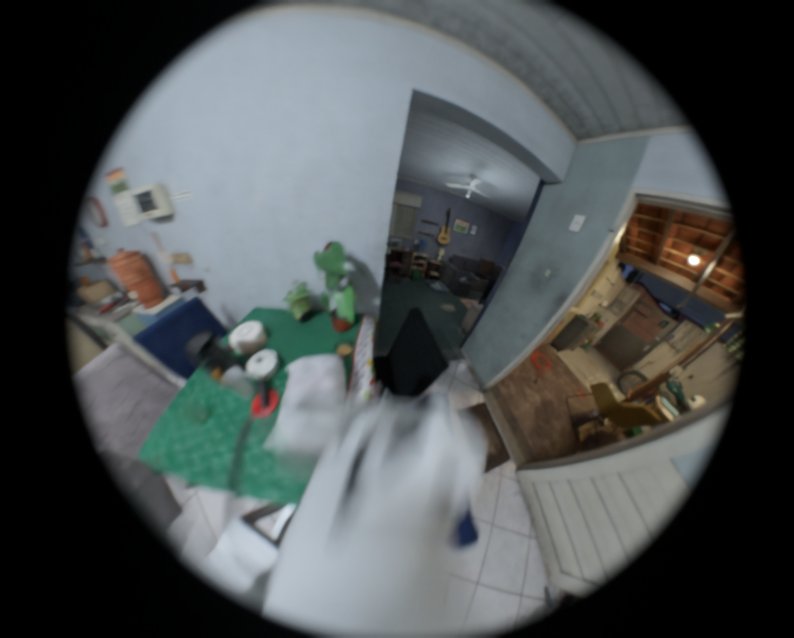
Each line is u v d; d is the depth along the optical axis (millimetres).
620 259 1105
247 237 570
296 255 715
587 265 557
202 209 384
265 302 847
